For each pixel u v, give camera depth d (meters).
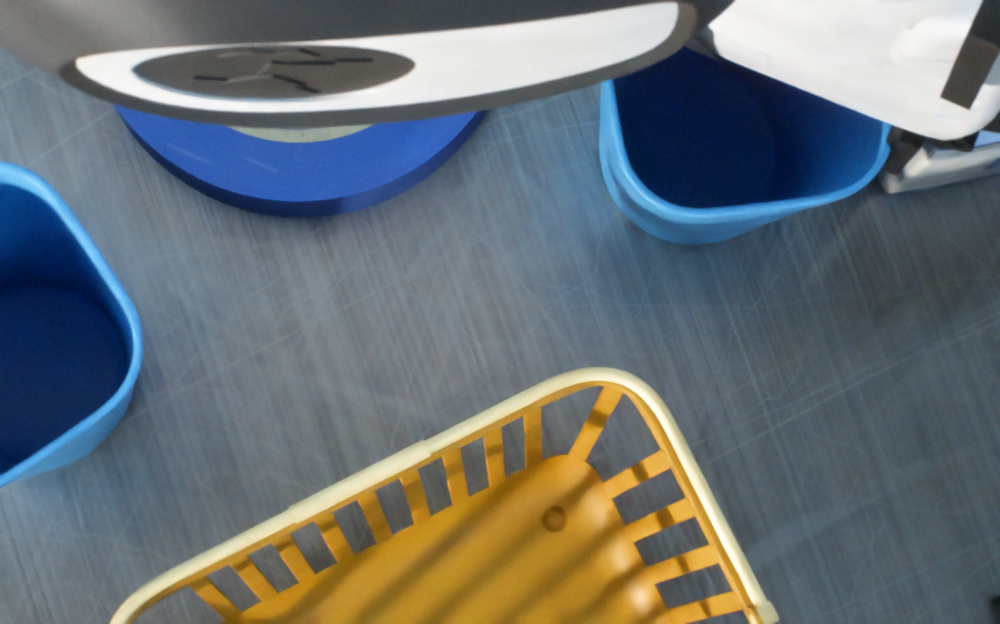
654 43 0.286
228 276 0.621
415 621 0.609
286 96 0.290
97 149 0.624
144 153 0.624
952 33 0.340
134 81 0.279
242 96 0.290
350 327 0.621
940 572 0.622
